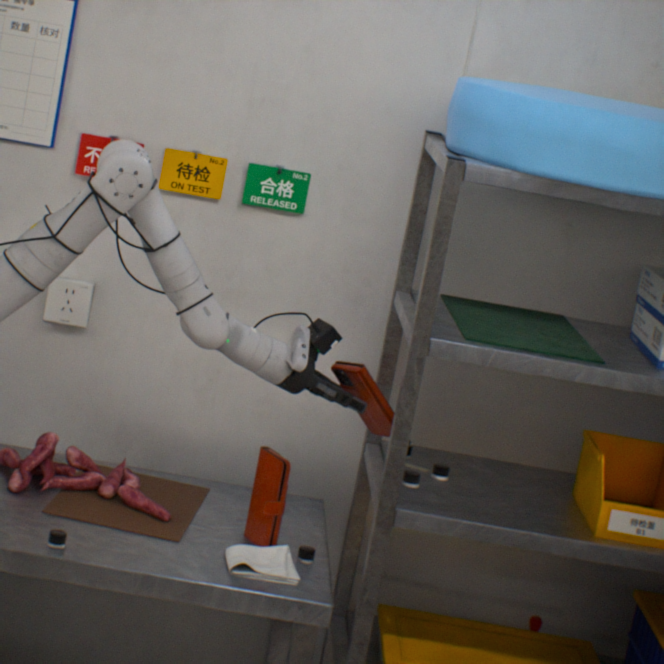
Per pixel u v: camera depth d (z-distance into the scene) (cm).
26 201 348.0
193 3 342.3
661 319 312.9
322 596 300.0
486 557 357.7
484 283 349.7
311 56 343.6
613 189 291.6
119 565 297.4
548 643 339.2
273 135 345.8
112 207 297.0
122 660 361.4
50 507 318.9
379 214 347.9
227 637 360.5
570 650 337.6
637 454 331.3
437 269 298.5
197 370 352.6
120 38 343.4
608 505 308.3
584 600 358.7
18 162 347.0
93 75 344.5
